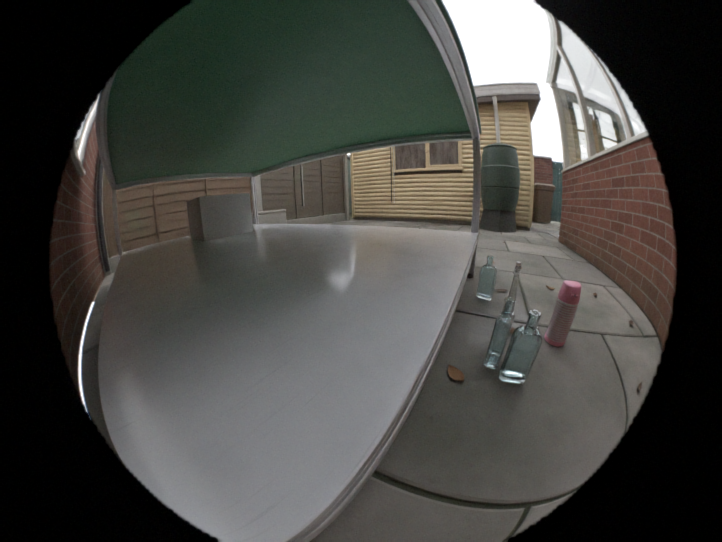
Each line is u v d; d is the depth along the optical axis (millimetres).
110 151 363
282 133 845
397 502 180
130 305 259
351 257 549
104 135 215
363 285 364
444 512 148
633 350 264
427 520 140
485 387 377
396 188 3882
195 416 108
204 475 64
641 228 452
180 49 158
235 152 1015
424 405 359
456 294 329
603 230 948
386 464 246
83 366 200
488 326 602
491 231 2678
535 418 265
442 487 192
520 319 611
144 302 278
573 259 1276
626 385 182
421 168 3489
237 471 76
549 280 910
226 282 388
